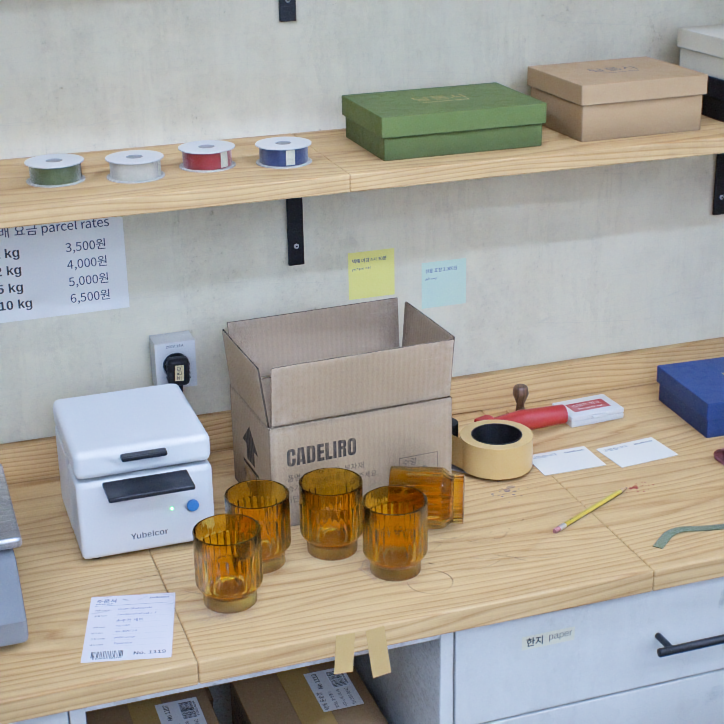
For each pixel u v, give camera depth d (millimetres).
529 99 1987
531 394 2361
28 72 1946
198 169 1883
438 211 2218
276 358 2081
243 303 2164
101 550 1889
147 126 2024
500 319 2320
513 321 2329
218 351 2177
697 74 2032
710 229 2393
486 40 2147
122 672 1655
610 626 1881
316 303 2203
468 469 2106
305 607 1781
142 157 1851
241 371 1973
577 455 2173
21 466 2112
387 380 1951
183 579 1850
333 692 2058
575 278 2340
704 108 2149
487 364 2341
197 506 1908
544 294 2331
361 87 2108
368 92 2114
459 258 2258
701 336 2462
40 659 1683
